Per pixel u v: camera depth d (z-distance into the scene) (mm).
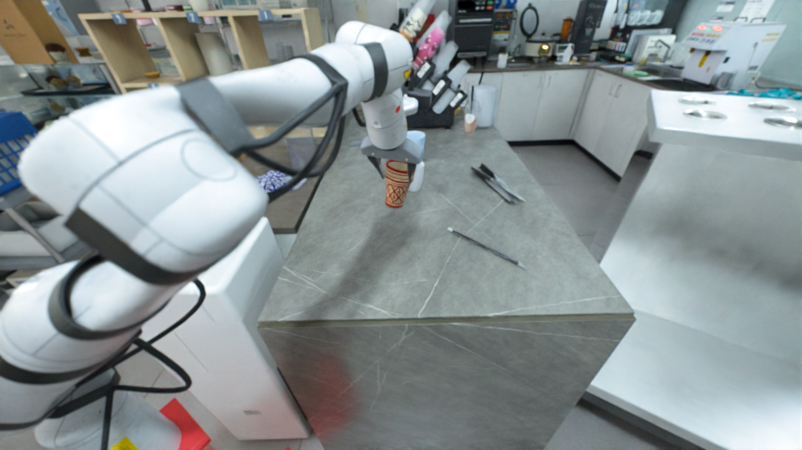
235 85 228
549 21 3697
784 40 2302
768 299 1025
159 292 202
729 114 1004
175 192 169
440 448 1168
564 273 783
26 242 1464
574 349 746
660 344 1161
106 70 1465
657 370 1081
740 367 1084
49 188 157
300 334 696
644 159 1123
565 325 684
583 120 3420
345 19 3662
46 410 338
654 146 1038
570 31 3762
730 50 2105
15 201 1288
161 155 169
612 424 1289
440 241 902
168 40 1379
